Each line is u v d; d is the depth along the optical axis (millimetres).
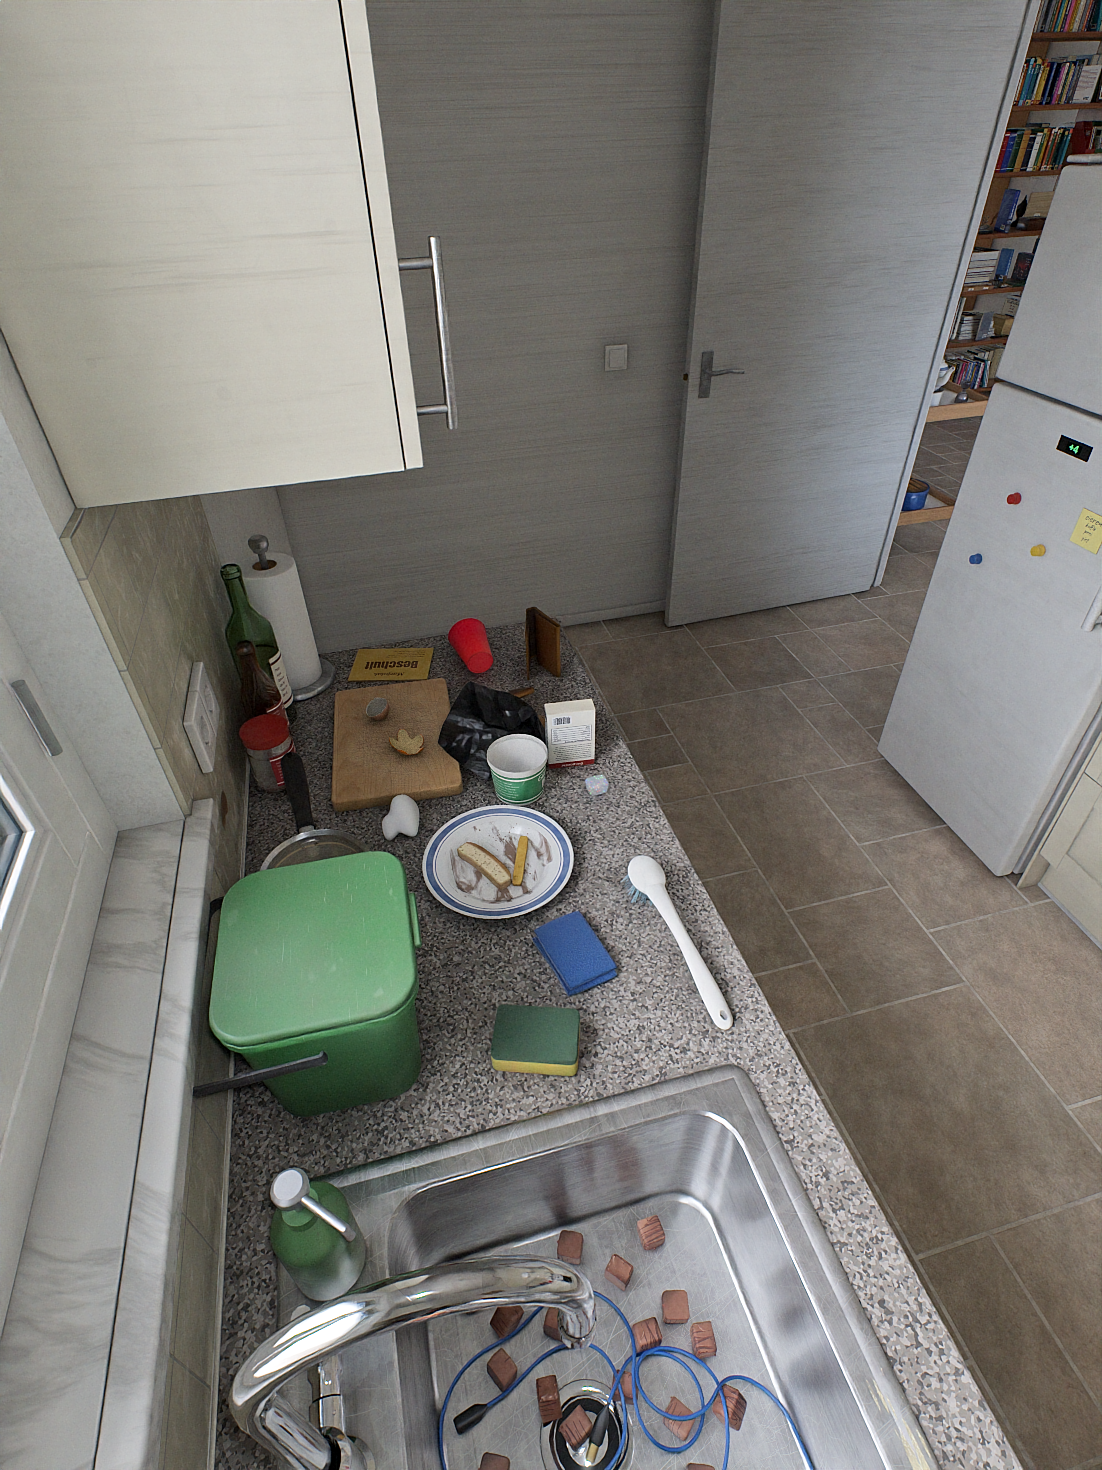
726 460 2918
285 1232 636
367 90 604
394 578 3031
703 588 3247
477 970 958
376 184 641
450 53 2131
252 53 574
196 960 747
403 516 2890
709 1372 770
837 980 1972
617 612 3382
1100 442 1633
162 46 560
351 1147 798
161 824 889
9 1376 499
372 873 832
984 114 2448
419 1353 755
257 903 804
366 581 3009
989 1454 605
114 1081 652
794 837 2360
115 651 756
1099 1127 1676
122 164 593
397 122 2192
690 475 2913
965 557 2059
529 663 1445
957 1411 625
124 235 619
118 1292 536
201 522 1271
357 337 705
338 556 2919
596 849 1110
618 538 3176
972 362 5625
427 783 1195
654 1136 826
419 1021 906
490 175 2322
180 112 584
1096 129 4903
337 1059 753
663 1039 881
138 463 722
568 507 3036
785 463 3000
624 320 2668
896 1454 605
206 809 906
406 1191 762
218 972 740
